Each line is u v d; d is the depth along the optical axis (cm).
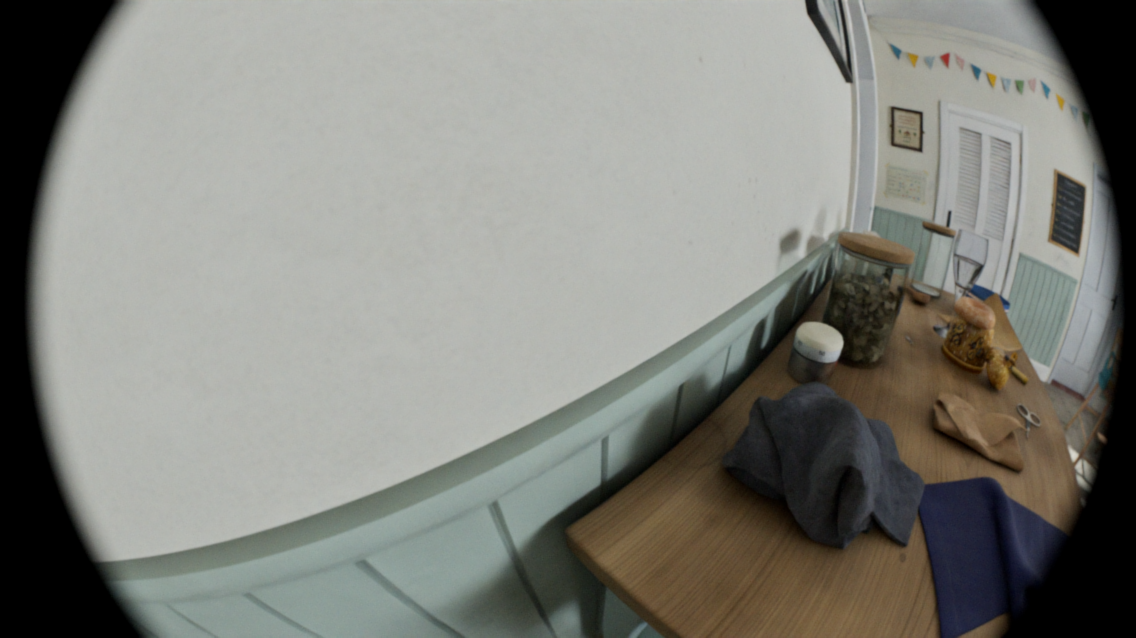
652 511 21.1
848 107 62.5
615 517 20.9
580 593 32.0
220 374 7.4
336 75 7.7
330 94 7.8
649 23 15.0
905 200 190.1
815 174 43.7
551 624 31.4
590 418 18.9
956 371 27.1
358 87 8.4
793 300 47.1
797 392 28.4
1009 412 15.8
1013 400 16.8
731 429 28.1
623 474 26.0
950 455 16.6
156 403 5.2
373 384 11.9
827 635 8.9
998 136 88.2
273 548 8.3
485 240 13.5
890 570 10.7
